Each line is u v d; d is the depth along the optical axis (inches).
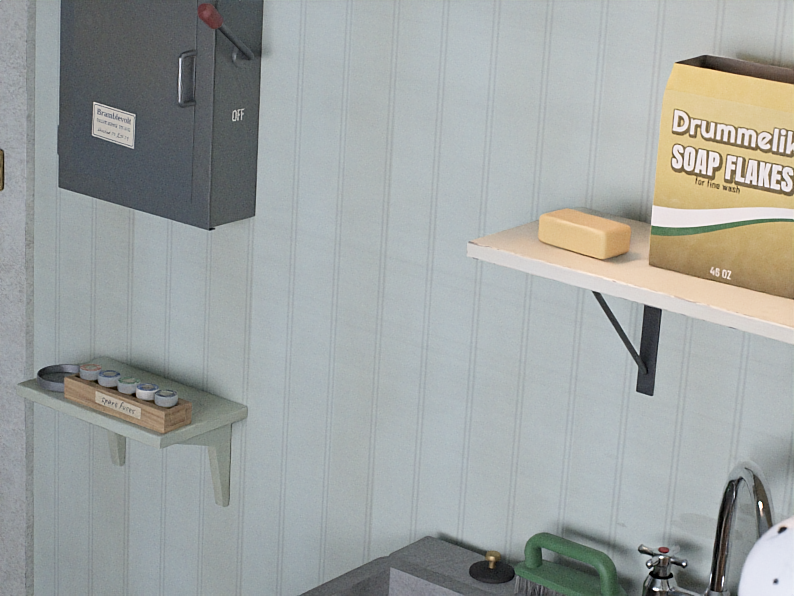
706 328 100.15
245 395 120.48
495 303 107.83
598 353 104.41
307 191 114.35
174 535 126.70
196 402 120.55
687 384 101.47
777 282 90.26
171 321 123.08
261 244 117.30
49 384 120.87
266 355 118.79
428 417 112.20
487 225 107.14
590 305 104.13
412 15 107.43
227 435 121.51
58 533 133.58
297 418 118.27
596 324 104.13
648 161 100.32
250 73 114.03
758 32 95.20
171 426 115.97
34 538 135.22
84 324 127.93
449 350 110.36
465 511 111.90
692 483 102.43
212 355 121.51
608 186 102.04
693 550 103.18
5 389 132.79
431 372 111.43
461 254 108.57
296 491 119.48
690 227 92.14
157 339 124.14
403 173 109.90
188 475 124.84
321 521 118.72
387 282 112.09
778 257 89.96
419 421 112.65
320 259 114.76
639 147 100.47
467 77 106.04
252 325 119.00
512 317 107.32
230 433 121.69
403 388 112.89
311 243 114.93
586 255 94.93
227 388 121.28
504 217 106.36
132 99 115.62
